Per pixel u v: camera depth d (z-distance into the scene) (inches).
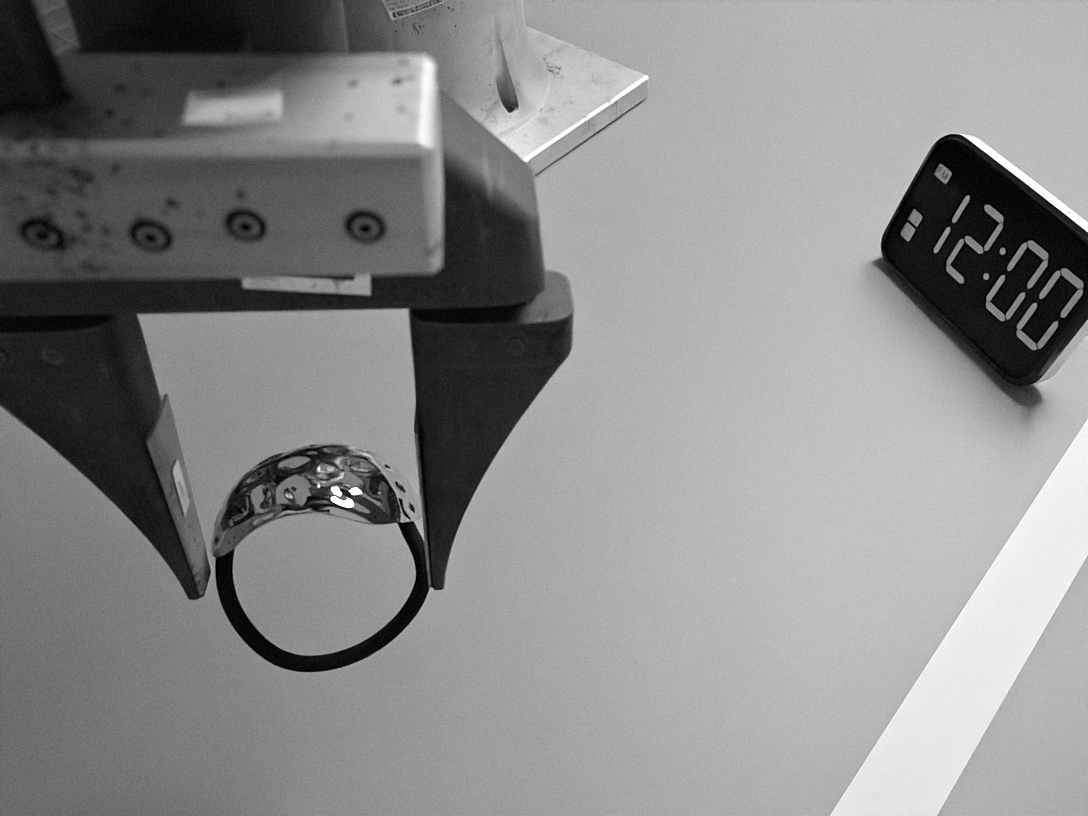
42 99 5.43
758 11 30.35
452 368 9.22
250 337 21.00
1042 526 17.49
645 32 29.59
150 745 15.04
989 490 18.04
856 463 18.50
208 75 5.75
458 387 9.38
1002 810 14.24
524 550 17.29
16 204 5.52
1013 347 19.44
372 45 23.07
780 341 20.71
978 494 17.99
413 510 11.77
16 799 14.55
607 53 28.80
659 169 24.91
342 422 19.35
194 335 21.06
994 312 19.75
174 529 10.54
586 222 23.50
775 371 20.13
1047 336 18.77
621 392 19.79
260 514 10.99
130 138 5.34
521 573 16.98
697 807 14.31
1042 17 29.75
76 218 5.62
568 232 23.26
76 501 18.15
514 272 8.47
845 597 16.59
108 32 6.87
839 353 20.45
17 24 5.11
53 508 18.05
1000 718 15.16
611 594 16.68
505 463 18.61
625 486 18.21
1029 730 15.03
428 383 9.39
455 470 10.14
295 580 16.95
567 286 9.48
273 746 15.00
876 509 17.79
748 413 19.37
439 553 11.02
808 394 19.69
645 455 18.69
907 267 21.58
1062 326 18.47
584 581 16.86
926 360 20.28
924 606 16.46
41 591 16.89
